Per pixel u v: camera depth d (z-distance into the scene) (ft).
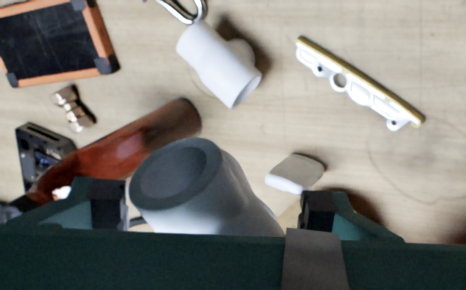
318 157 1.900
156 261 0.428
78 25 1.935
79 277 0.400
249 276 0.429
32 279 0.391
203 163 0.624
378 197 1.891
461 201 1.783
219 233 0.594
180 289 0.405
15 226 0.444
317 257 0.435
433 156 1.741
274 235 0.617
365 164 1.845
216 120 1.980
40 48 2.051
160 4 1.829
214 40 1.675
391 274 0.459
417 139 1.732
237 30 1.773
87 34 1.940
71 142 2.292
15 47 2.094
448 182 1.767
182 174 0.639
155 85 2.002
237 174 0.700
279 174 1.783
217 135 2.011
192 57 1.685
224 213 0.595
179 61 1.913
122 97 2.086
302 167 1.842
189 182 0.649
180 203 0.560
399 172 1.814
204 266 0.431
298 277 0.392
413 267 0.472
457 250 0.505
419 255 0.488
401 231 1.926
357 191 1.910
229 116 1.950
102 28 1.942
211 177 0.568
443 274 0.470
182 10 1.810
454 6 1.500
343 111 1.778
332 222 0.606
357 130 1.794
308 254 0.439
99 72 2.005
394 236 0.564
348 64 1.693
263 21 1.725
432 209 1.837
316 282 0.388
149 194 0.608
